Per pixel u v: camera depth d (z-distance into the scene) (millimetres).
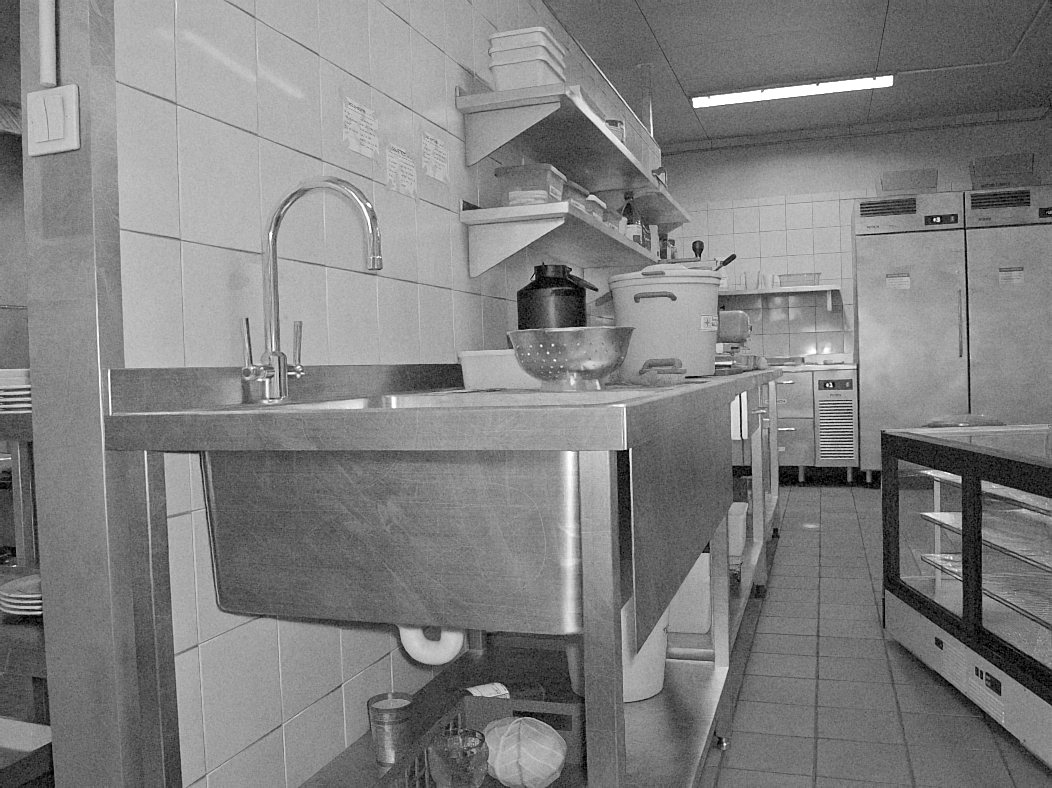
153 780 1159
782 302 6922
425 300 2109
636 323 2406
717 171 7044
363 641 1788
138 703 1192
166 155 1275
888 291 5930
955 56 5179
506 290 2652
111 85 1171
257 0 1490
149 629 1151
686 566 1338
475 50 2453
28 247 1176
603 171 3120
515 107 2316
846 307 6772
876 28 4716
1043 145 6297
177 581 1277
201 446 1099
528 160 2880
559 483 995
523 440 964
